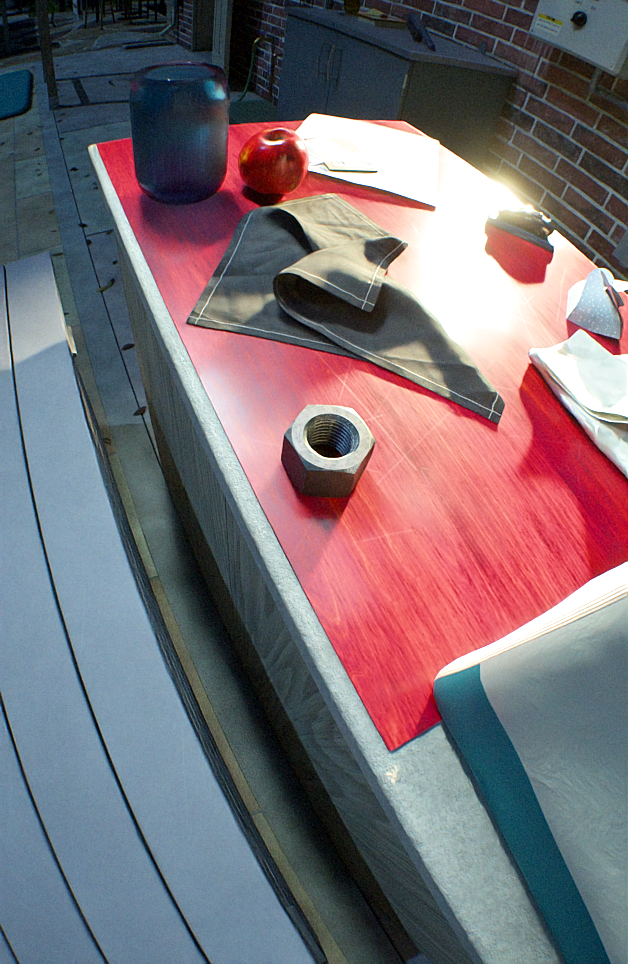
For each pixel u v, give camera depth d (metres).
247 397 0.332
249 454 0.308
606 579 0.247
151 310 0.378
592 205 1.427
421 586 0.276
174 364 0.349
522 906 0.183
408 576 0.278
